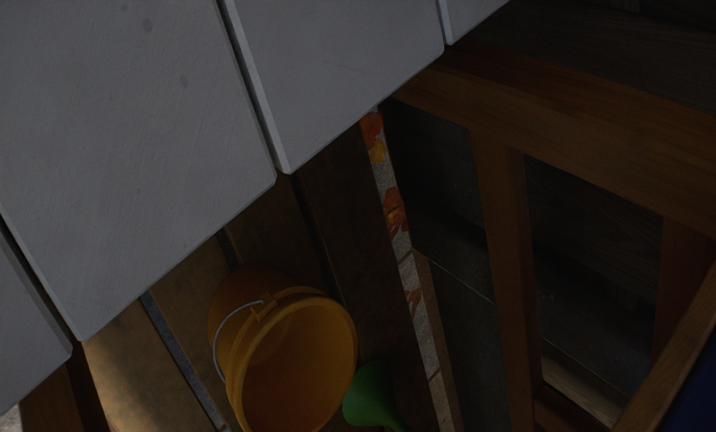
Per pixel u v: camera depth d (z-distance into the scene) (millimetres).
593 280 754
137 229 210
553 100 363
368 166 730
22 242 183
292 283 616
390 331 847
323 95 244
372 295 801
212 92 213
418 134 943
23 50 167
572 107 351
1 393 190
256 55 219
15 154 174
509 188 480
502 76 404
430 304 1182
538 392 619
